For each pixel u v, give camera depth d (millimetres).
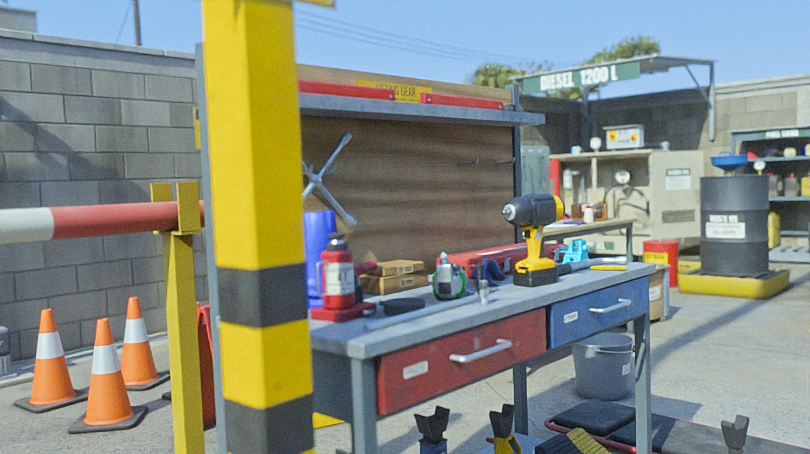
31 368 4398
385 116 1992
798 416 3054
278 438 1193
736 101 8653
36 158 4670
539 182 4819
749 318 5076
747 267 5988
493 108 2360
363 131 2031
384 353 1373
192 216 1818
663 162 7948
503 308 1656
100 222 1678
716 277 6015
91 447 3000
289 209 1202
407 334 1404
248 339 1174
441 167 2299
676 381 3621
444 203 2314
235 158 1159
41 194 4698
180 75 5434
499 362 1654
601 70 7822
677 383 3587
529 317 1749
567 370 3897
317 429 3109
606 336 3575
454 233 2357
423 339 1441
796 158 7733
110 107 5032
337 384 1394
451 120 2210
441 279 1687
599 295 2026
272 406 1182
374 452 1368
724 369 3808
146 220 1765
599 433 2693
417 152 2209
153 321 5307
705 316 5200
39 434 3190
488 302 1705
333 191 1949
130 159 5148
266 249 1168
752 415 3085
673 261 6542
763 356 4042
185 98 5469
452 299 1751
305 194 1810
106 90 5010
